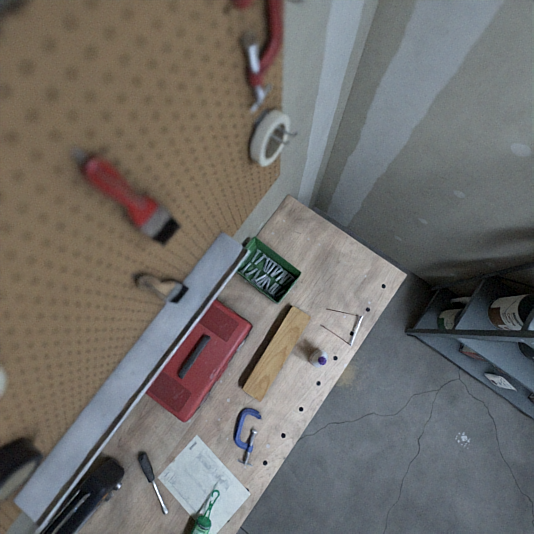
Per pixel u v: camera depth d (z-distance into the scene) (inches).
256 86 18.21
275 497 72.90
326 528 71.52
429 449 74.04
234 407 43.93
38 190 11.26
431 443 74.26
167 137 15.51
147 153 14.98
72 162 11.76
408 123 42.35
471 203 47.50
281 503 72.64
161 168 16.61
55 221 12.75
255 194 32.98
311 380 44.37
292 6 19.44
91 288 17.80
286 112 28.95
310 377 44.44
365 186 61.76
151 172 16.10
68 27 8.97
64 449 27.68
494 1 26.24
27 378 17.78
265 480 42.16
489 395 75.91
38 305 14.91
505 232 48.14
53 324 16.81
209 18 13.21
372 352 78.33
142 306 25.50
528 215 42.66
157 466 42.77
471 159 40.85
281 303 46.43
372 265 47.17
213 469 42.52
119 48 10.64
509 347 57.19
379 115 44.36
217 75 15.91
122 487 42.39
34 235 12.29
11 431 19.81
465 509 71.60
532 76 28.99
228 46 15.29
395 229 68.55
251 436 42.64
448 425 74.90
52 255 13.74
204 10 12.73
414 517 71.53
